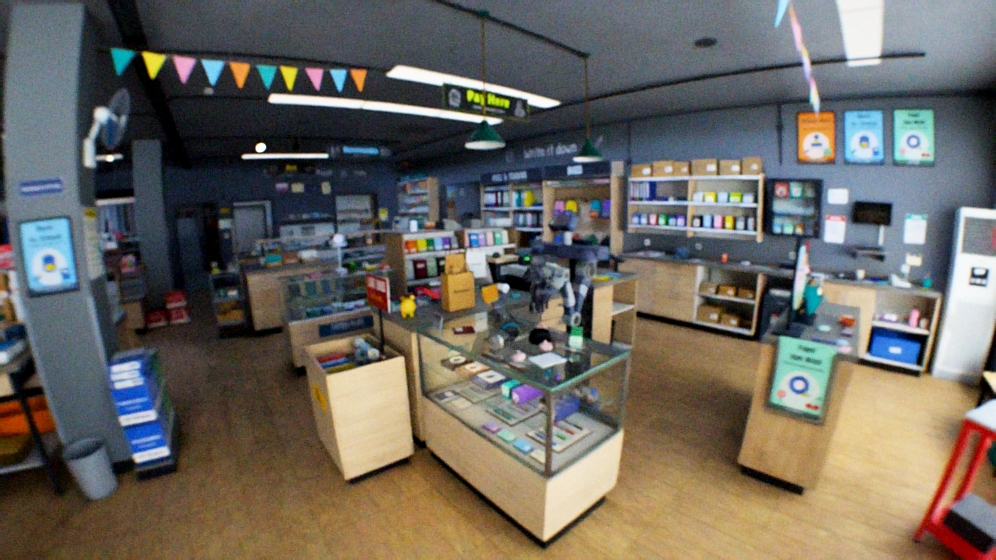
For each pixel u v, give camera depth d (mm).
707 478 1977
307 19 2258
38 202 1410
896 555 1108
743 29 2317
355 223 14897
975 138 2193
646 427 2604
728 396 2924
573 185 6239
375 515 1820
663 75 3563
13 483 1413
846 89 3056
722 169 4306
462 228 4648
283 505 1822
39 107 1319
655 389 3178
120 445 1820
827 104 3348
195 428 2473
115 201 6045
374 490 2020
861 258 3342
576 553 1562
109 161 5415
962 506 998
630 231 5551
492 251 5237
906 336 2967
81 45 1418
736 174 4179
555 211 6645
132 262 4518
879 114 2924
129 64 2247
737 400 2840
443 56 3213
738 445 2246
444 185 9750
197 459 2111
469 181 8787
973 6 1140
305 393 3196
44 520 1257
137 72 2264
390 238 4354
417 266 4394
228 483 1934
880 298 3200
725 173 4286
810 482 1609
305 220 9467
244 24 2148
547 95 4525
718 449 2238
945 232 2589
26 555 1011
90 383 1694
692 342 4261
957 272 2381
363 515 1813
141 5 1575
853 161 3251
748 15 2099
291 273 4882
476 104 3315
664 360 3794
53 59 1309
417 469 2231
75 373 1631
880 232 3127
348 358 2488
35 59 1238
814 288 1912
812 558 1265
